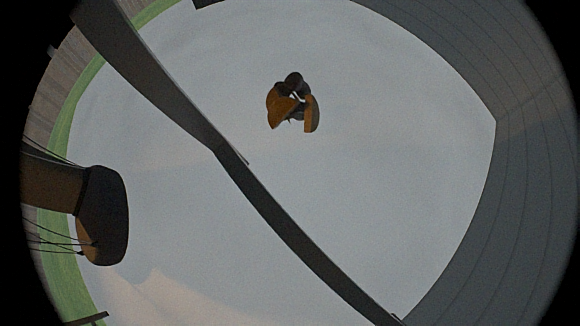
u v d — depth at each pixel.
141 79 0.117
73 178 0.254
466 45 0.534
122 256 0.429
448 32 0.580
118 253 0.399
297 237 0.305
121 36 0.057
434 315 0.316
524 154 0.302
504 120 0.559
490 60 0.437
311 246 0.301
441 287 0.399
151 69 0.119
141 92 0.129
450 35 0.586
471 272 0.322
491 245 0.310
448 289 0.361
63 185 0.191
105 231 0.341
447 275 0.420
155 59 0.117
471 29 0.406
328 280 0.284
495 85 0.518
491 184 0.493
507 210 0.313
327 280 0.284
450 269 0.430
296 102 0.516
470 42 0.488
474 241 0.411
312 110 0.541
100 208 0.342
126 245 0.455
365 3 0.882
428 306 0.374
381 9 0.838
